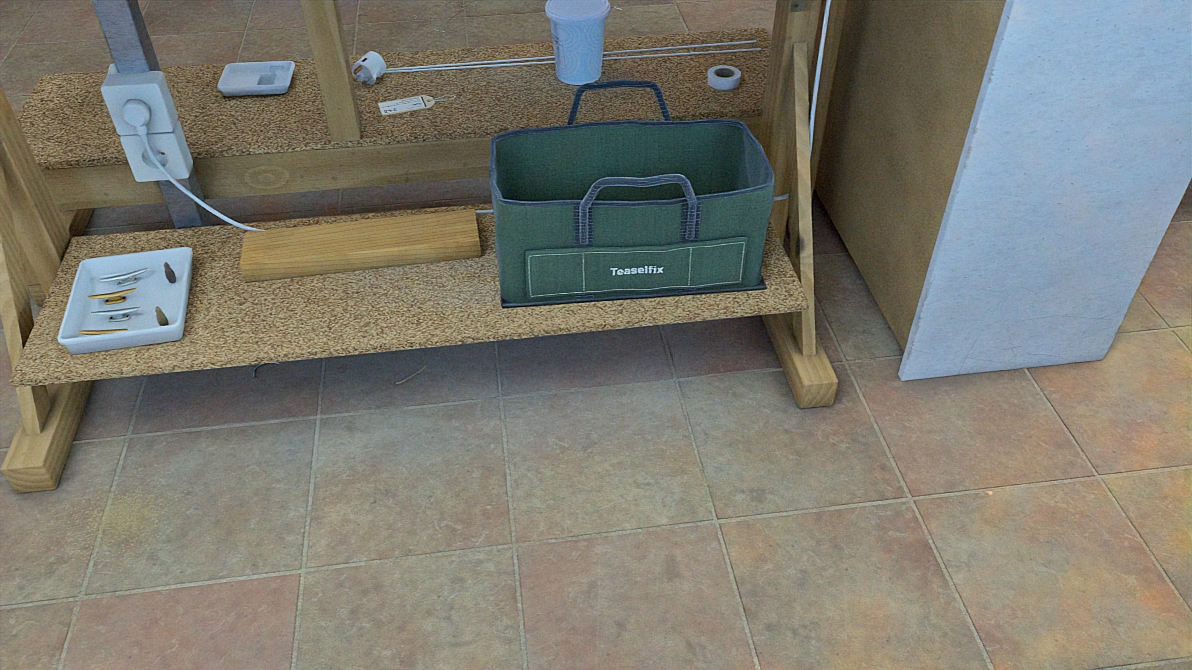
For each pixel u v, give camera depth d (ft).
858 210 5.916
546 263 4.777
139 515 4.843
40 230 5.164
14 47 8.662
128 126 4.974
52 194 5.576
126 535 4.754
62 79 6.151
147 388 5.501
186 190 5.196
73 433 5.216
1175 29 4.219
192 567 4.615
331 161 5.678
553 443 5.177
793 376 5.387
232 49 8.627
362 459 5.102
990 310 5.224
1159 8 4.139
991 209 4.752
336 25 5.129
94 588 4.534
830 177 6.339
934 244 4.951
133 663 4.252
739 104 5.882
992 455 5.100
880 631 4.344
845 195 6.106
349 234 5.236
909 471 5.022
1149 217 4.932
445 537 4.731
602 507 4.860
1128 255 5.091
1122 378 5.518
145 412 5.363
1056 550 4.660
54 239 5.255
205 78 6.157
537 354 5.690
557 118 5.771
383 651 4.284
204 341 4.794
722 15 9.101
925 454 5.107
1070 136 4.523
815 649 4.280
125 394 5.467
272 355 4.719
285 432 5.247
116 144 5.573
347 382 5.527
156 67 5.030
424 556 4.656
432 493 4.932
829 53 5.622
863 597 4.472
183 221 5.547
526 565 4.610
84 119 5.782
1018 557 4.631
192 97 5.976
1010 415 5.310
